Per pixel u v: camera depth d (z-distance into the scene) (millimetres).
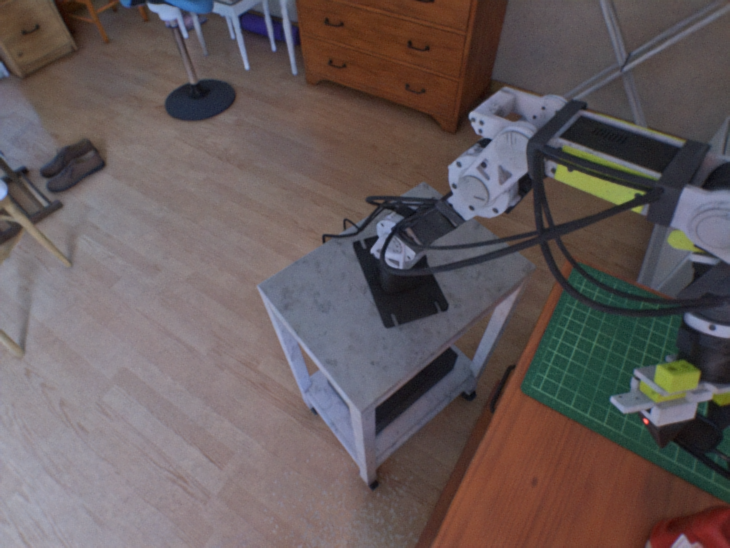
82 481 1324
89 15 3306
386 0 1963
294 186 2084
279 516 1258
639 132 393
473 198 506
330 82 2620
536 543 550
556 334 724
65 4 3296
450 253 878
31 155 2290
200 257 1841
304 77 2662
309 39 2372
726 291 367
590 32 2009
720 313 383
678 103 2010
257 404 1458
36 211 2035
